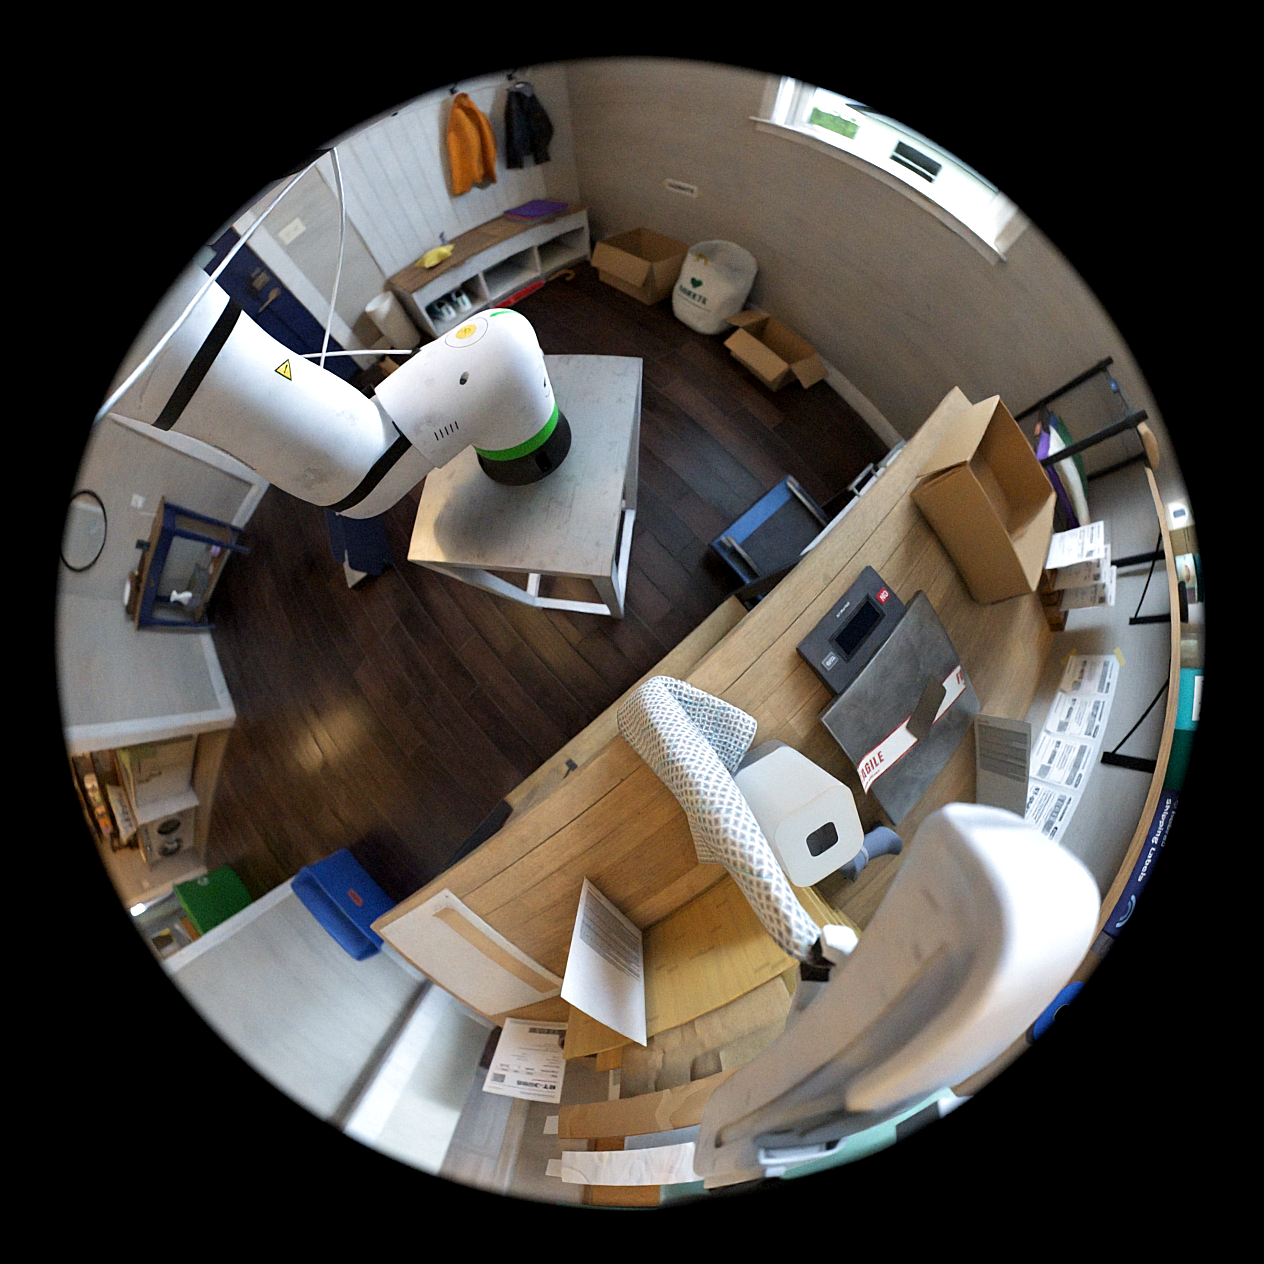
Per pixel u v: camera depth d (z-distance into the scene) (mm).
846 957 80
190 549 984
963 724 386
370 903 1135
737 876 183
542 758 1315
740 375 1374
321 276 609
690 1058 168
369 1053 438
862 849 355
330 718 1319
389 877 1289
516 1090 206
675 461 1356
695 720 422
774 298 1154
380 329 1147
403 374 253
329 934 951
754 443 1360
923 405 1005
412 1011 879
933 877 56
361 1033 531
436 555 502
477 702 1323
